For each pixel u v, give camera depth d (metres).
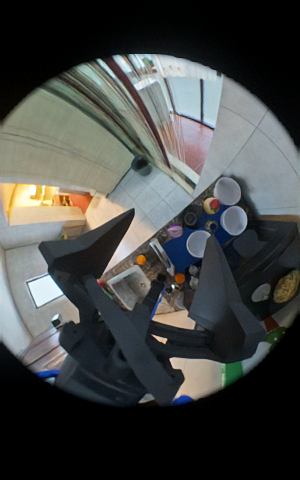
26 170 0.346
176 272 0.462
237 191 0.233
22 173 0.325
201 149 0.854
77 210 2.354
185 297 0.229
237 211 0.261
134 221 1.604
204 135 0.746
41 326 0.502
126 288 0.881
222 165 0.241
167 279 0.497
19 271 0.764
